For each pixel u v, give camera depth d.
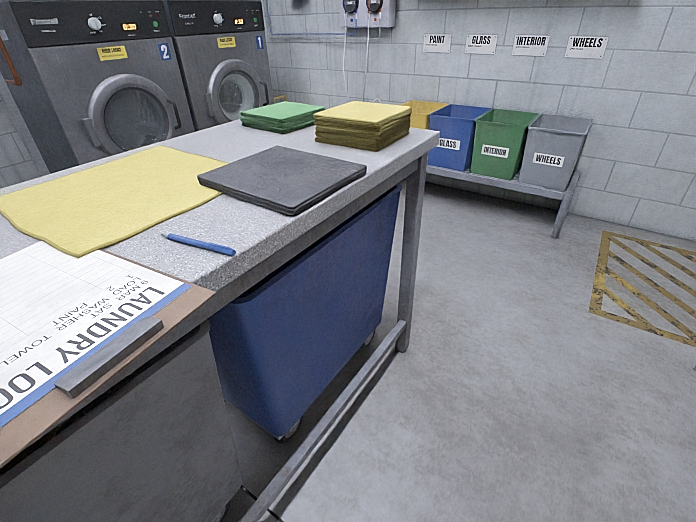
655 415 1.229
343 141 0.908
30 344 0.367
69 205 0.657
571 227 2.330
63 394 0.317
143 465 0.590
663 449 1.130
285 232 0.586
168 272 0.476
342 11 2.613
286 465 0.947
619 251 2.084
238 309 0.681
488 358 1.463
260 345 0.760
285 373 0.893
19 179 2.504
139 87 2.045
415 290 1.837
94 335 0.376
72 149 1.898
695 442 1.143
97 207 0.646
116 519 0.580
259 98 2.782
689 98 1.869
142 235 0.562
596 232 2.270
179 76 2.254
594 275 1.901
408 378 1.393
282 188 0.644
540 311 1.683
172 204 0.647
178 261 0.498
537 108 2.301
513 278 1.898
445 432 1.207
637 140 2.085
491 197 2.736
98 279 0.459
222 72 2.446
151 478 0.617
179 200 0.660
